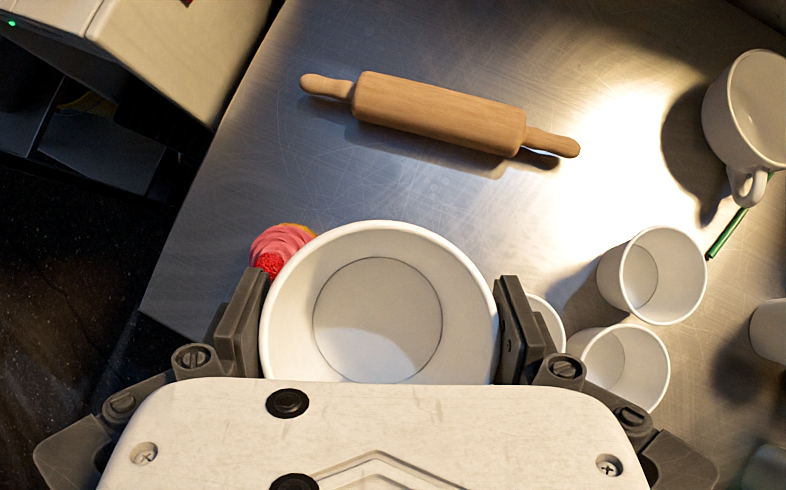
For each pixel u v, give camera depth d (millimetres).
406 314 215
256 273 156
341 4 445
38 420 1257
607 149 418
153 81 408
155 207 1149
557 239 412
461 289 172
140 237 1303
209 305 419
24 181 1344
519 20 435
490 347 150
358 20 442
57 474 90
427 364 213
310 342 203
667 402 391
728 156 375
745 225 404
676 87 422
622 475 77
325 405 91
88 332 1281
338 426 86
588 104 423
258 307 149
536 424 88
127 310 1281
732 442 382
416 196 421
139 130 762
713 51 424
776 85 378
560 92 426
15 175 1349
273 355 151
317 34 442
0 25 479
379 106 391
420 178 423
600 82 425
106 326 1279
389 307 215
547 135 393
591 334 356
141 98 765
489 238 414
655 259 397
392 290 216
